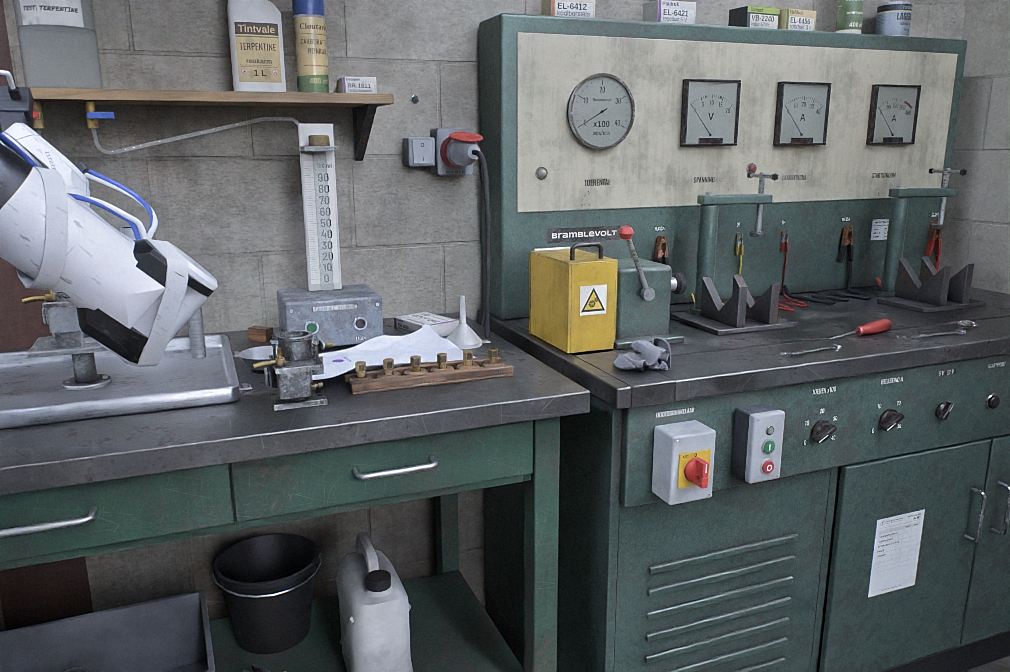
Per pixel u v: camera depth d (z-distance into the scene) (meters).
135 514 1.167
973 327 1.821
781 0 2.166
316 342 1.235
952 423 1.740
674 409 1.451
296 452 1.200
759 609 1.667
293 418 1.239
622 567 1.515
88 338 1.369
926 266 2.114
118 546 1.181
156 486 1.169
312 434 1.202
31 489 1.074
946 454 1.756
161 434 1.174
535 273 1.713
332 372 1.417
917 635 1.864
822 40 2.067
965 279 2.011
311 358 1.276
